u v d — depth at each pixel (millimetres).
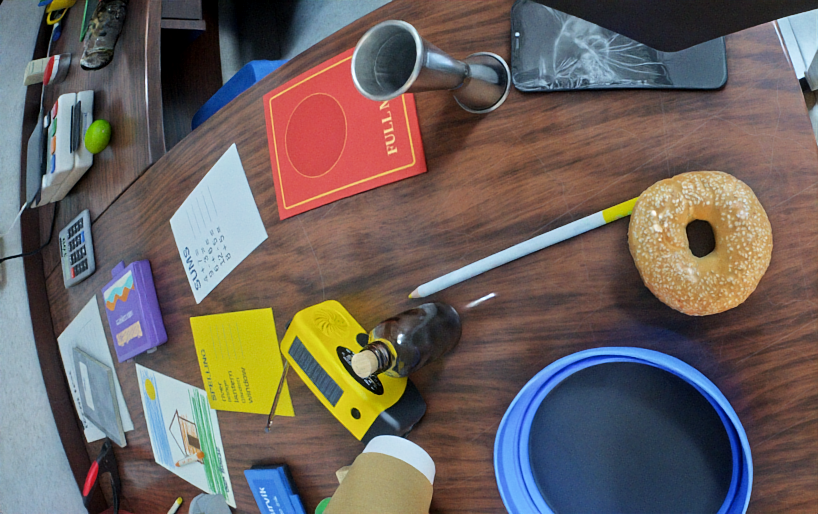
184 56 1166
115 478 776
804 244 334
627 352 361
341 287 473
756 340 360
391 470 314
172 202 545
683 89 335
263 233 493
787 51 305
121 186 590
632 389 397
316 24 1269
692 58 323
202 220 526
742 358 367
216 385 573
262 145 474
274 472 543
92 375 717
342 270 469
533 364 424
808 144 317
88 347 725
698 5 70
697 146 345
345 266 467
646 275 350
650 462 402
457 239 423
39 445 740
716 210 325
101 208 626
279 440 554
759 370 364
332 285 477
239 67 1388
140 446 710
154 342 579
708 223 355
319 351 426
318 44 427
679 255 341
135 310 575
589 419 413
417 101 408
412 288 447
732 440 370
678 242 339
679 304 348
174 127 1154
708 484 392
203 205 521
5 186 669
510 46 372
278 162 468
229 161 493
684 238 342
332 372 425
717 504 394
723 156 340
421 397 460
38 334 769
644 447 401
